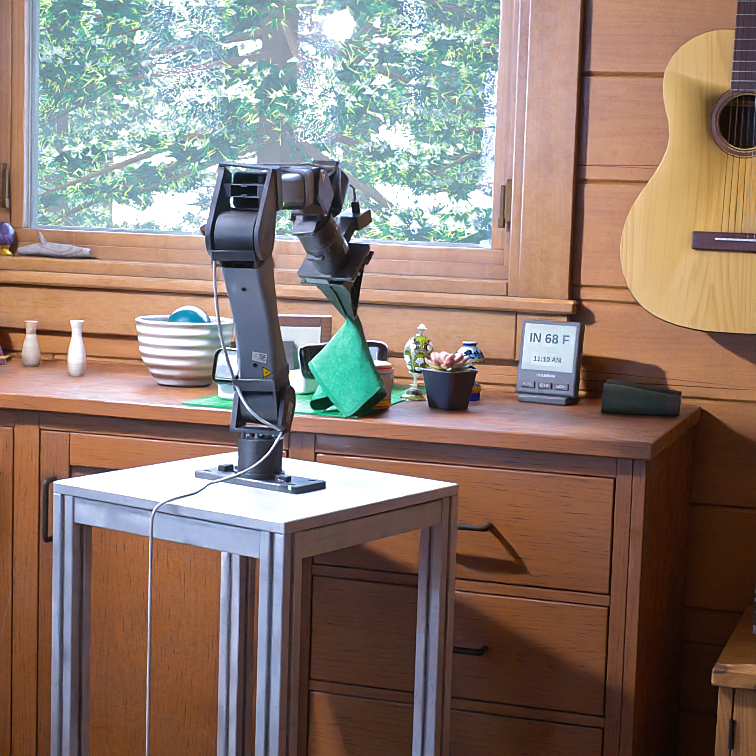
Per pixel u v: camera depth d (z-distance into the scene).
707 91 2.879
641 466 2.638
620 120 3.080
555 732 2.722
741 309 2.875
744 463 3.070
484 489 2.720
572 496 2.677
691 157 2.891
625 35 3.062
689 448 3.045
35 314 3.466
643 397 2.910
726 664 2.677
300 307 3.286
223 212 2.388
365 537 2.392
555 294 3.127
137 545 2.930
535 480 2.693
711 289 2.889
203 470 2.554
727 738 2.673
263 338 2.454
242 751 2.833
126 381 3.159
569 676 2.706
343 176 2.719
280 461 2.511
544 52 3.091
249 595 2.801
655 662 2.844
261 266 2.391
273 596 2.263
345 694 2.836
